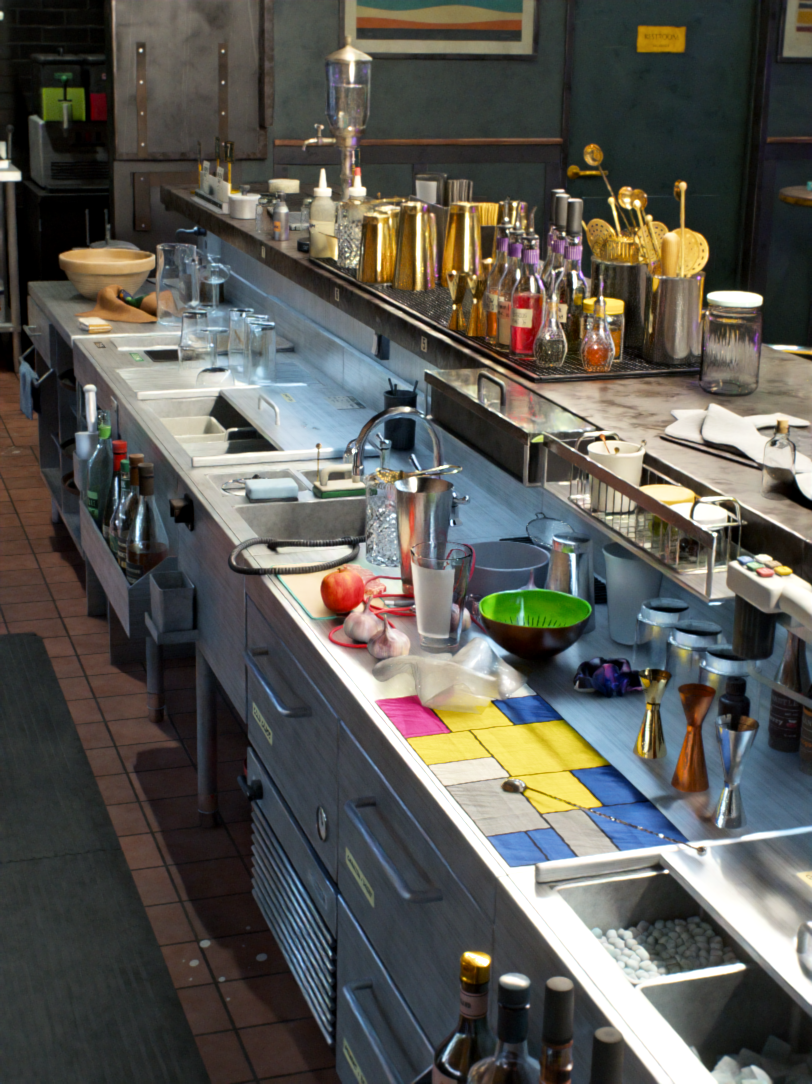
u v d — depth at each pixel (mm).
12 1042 2915
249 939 3257
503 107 6871
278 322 4717
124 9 6272
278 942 2894
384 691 2359
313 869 2630
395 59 6683
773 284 7466
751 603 1989
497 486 3256
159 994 3067
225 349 4527
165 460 3529
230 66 6448
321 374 4315
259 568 2817
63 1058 2877
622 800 2049
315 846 2608
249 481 3244
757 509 2167
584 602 2510
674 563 2199
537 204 7030
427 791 2072
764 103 7201
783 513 2152
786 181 7347
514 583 2698
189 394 4033
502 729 2240
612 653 2514
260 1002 3055
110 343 4638
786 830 1941
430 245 3663
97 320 4831
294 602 2697
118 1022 2978
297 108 6620
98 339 4688
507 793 2061
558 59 6885
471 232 3672
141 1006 3026
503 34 6776
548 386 2829
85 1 8181
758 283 7435
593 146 2963
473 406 2714
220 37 6405
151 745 4085
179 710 4287
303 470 3448
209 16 6371
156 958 3184
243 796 3836
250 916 3339
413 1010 2197
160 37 6339
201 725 3617
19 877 3459
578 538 2573
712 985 1696
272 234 4539
